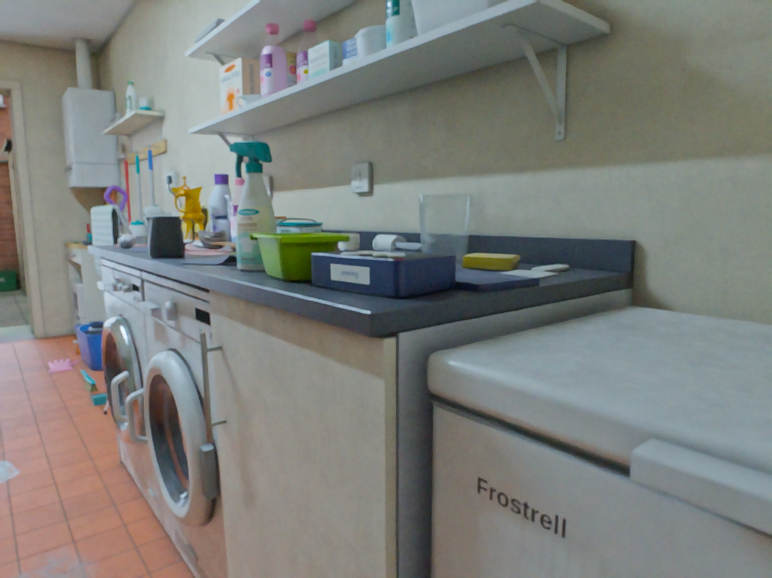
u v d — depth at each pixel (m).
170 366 1.227
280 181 1.985
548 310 0.787
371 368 0.613
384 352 0.590
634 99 0.922
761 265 0.794
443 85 1.280
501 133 1.159
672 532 0.394
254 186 0.971
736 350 0.587
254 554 0.971
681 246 0.885
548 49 1.038
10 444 2.259
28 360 3.611
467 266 1.004
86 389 3.003
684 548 0.387
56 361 3.553
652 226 0.921
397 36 1.211
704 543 0.376
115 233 2.209
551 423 0.468
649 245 0.928
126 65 3.602
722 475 0.336
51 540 1.580
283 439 0.819
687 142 0.860
